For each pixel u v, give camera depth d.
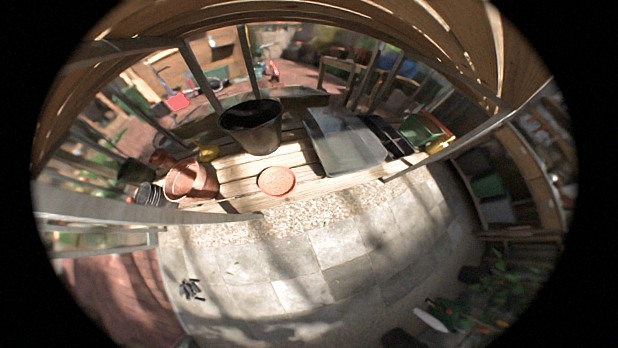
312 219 0.607
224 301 0.304
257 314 0.287
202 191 0.272
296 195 0.393
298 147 0.492
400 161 0.493
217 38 0.743
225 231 0.536
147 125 1.122
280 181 0.377
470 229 0.499
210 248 0.471
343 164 0.458
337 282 0.422
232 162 0.444
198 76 0.199
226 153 0.465
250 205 0.367
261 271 0.445
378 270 0.450
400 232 0.563
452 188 0.734
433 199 0.674
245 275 0.421
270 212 0.614
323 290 0.401
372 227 0.586
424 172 0.803
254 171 0.428
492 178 0.341
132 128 1.167
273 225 0.580
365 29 0.124
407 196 0.685
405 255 0.481
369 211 0.634
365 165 0.462
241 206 0.362
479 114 0.424
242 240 0.524
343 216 0.619
